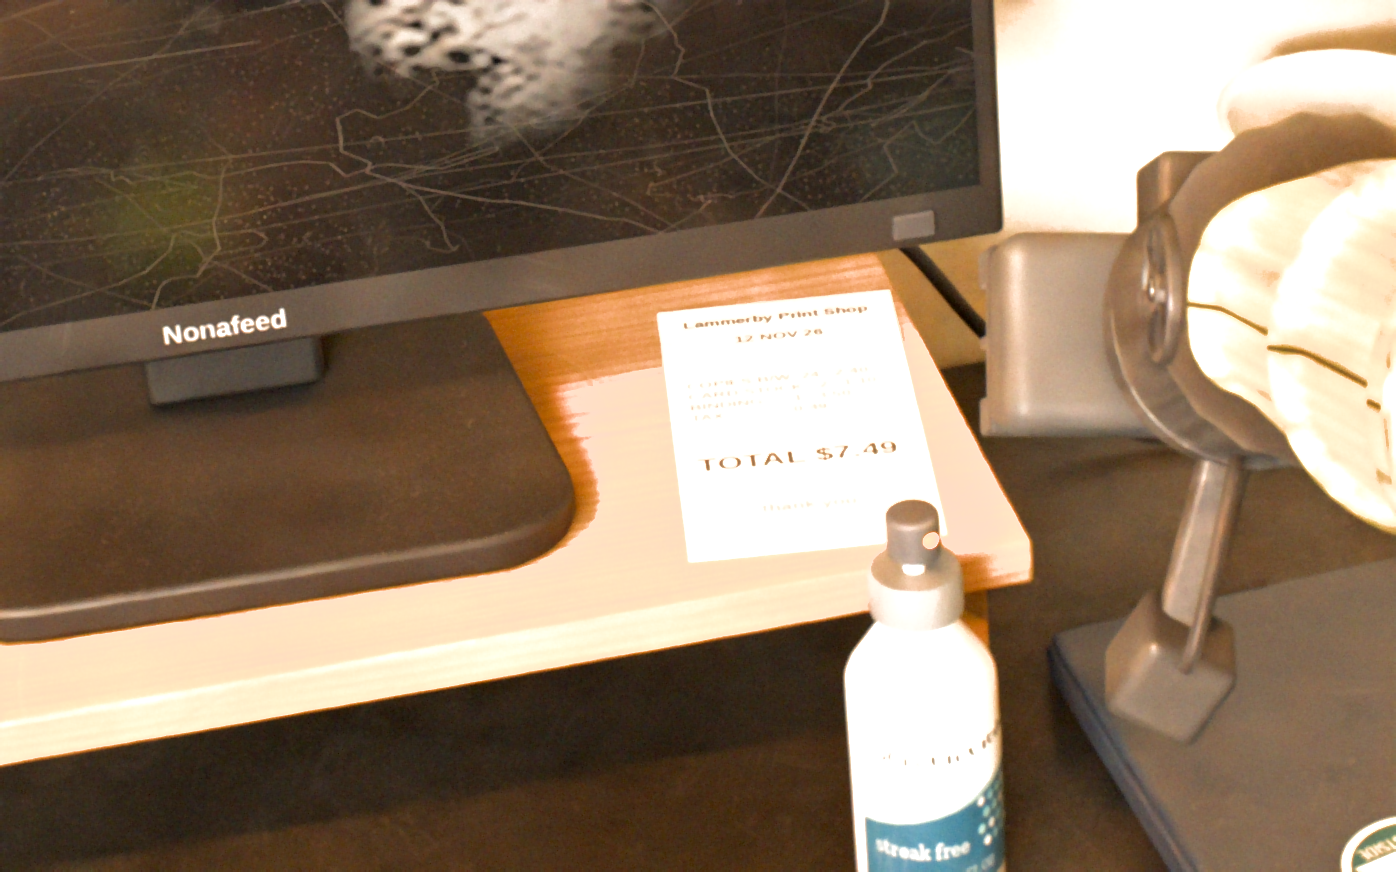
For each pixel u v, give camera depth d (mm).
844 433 1198
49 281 1161
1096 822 1152
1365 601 1203
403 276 1175
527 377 1252
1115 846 1140
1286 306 682
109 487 1194
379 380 1236
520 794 1197
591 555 1153
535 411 1209
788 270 1297
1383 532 1273
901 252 1402
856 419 1205
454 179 1162
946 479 1170
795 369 1236
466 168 1161
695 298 1287
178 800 1213
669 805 1183
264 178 1154
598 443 1211
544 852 1169
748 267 1188
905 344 1245
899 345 1243
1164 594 869
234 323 1175
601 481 1190
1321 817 1109
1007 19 1367
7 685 1124
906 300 1411
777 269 1299
